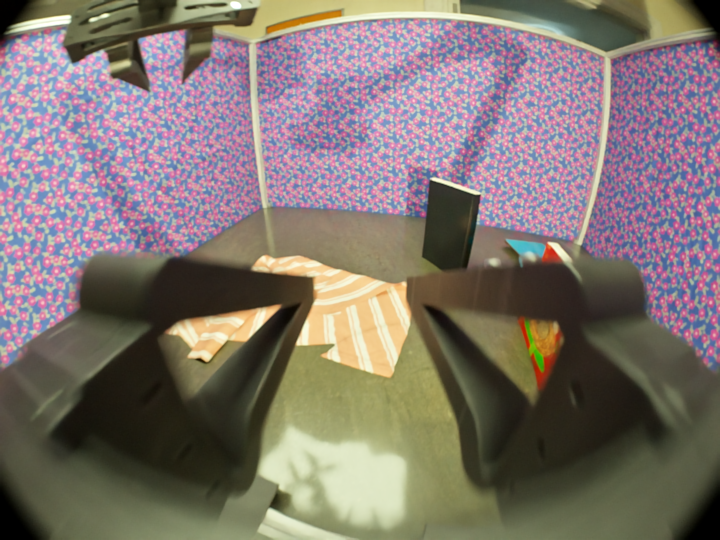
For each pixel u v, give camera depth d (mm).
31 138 164
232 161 838
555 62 500
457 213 522
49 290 275
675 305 277
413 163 845
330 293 537
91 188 358
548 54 494
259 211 1045
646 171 375
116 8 52
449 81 662
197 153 670
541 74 544
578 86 510
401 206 939
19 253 193
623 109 413
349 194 970
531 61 533
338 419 303
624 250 500
